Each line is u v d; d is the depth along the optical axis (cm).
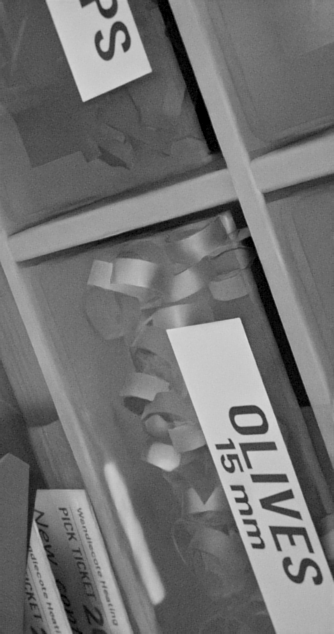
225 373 32.4
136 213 33.2
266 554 33.8
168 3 40.2
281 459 31.9
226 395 32.7
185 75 40.4
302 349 30.2
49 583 54.6
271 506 32.9
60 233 36.2
